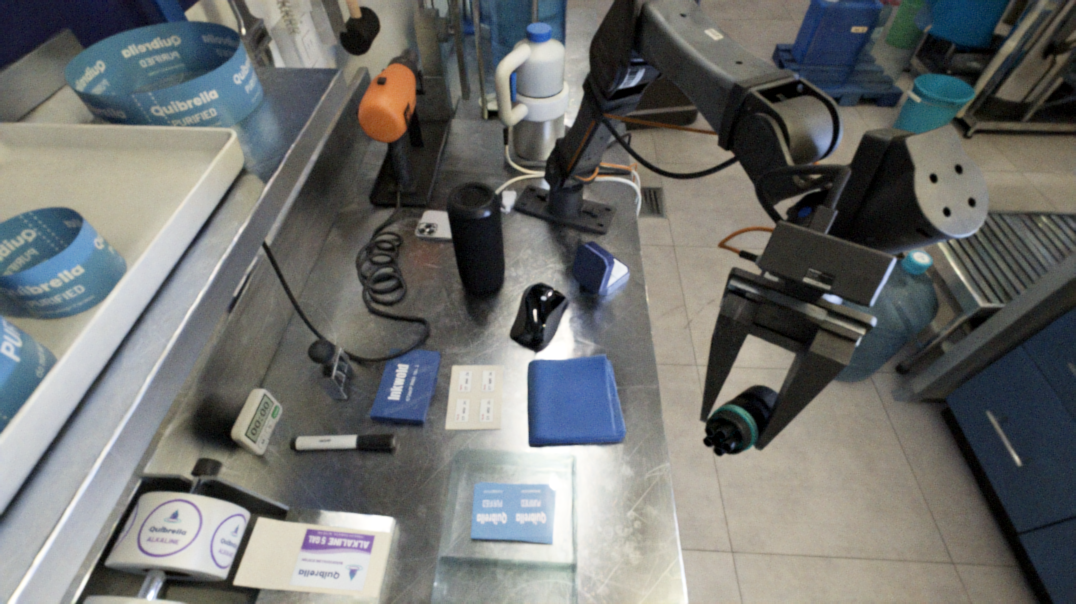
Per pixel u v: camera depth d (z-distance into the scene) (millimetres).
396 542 562
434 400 676
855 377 1659
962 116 2571
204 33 406
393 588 533
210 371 587
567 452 628
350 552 528
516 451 629
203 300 268
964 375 1457
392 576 540
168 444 525
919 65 2888
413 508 586
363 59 1075
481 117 1436
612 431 632
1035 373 1218
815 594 1257
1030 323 1245
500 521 569
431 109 1090
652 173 2377
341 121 923
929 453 1491
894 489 1423
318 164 839
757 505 1396
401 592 530
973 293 1369
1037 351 1215
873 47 3225
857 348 1734
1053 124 2465
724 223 2148
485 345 733
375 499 592
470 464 619
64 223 264
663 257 2019
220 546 454
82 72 364
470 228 677
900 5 3114
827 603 1245
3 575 181
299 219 782
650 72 563
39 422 203
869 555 1314
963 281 1399
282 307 741
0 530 191
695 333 1776
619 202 940
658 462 620
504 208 931
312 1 757
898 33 3168
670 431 1538
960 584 1270
